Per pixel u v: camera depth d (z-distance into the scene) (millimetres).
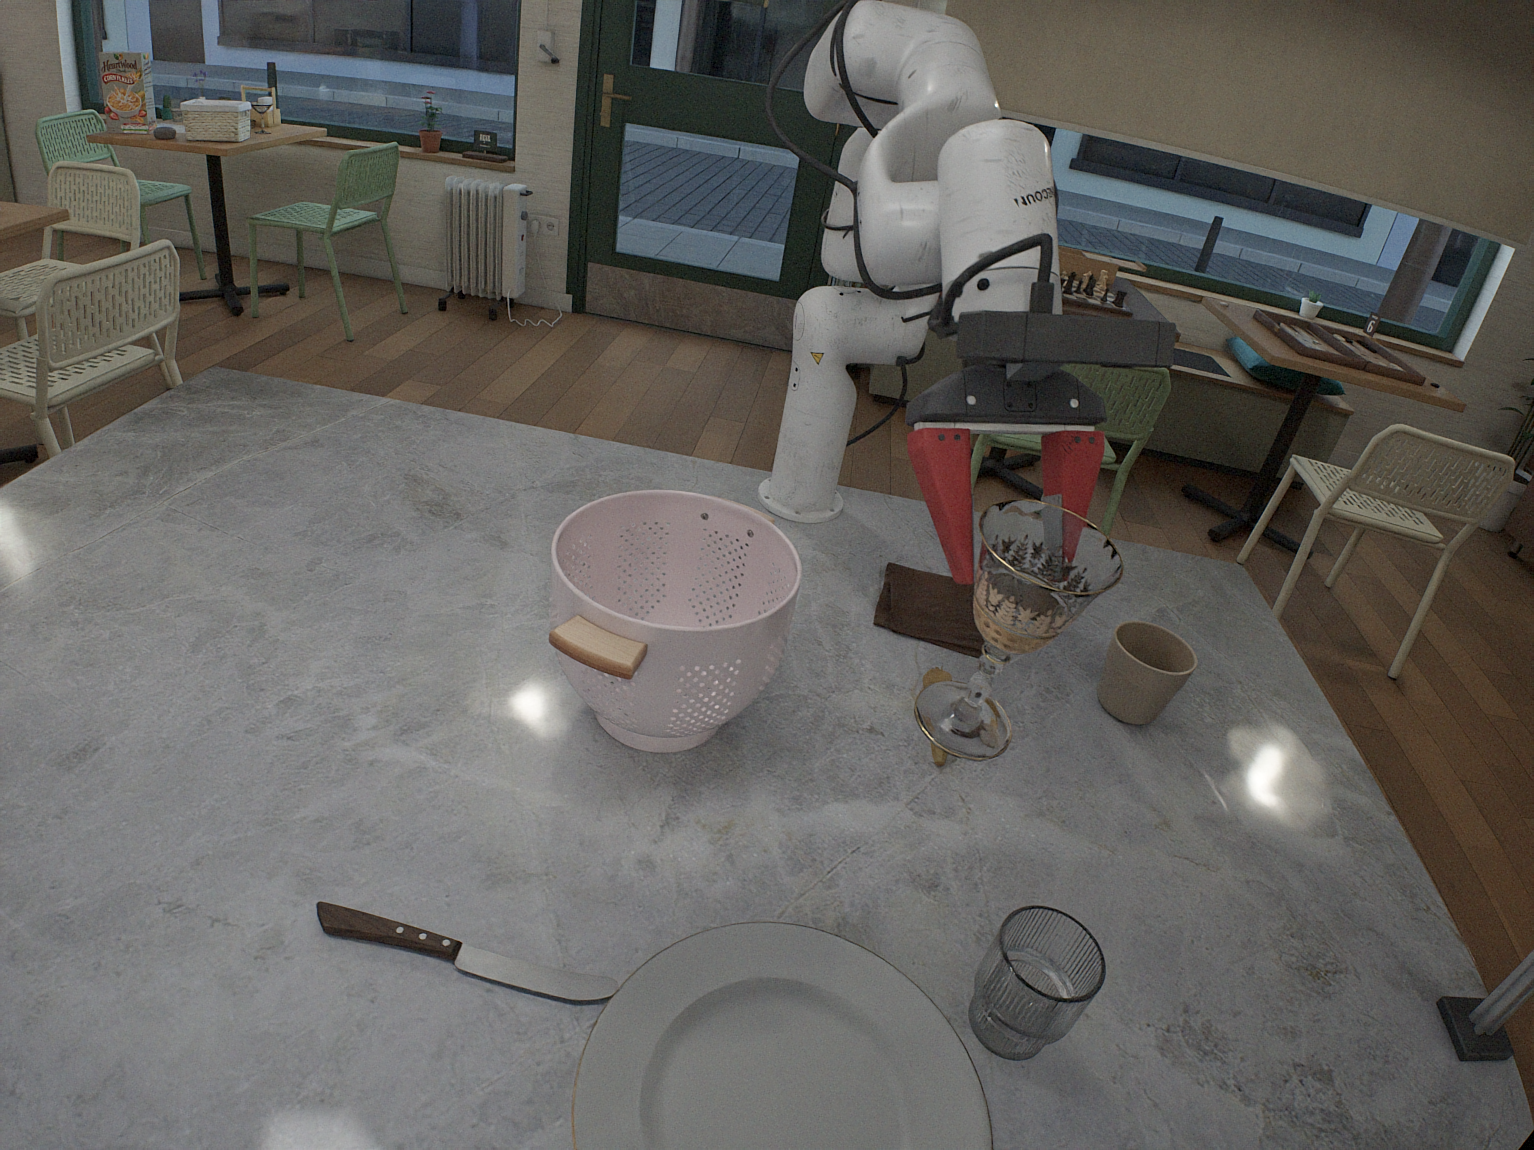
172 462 1094
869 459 3226
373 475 1138
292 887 616
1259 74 3163
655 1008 564
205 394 1273
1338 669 2447
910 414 544
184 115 3086
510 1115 506
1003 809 787
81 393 1934
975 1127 516
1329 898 734
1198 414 3487
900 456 3289
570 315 4159
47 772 657
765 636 700
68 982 518
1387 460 2161
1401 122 3133
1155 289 3679
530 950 606
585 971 599
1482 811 1971
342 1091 500
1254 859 767
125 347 2140
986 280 522
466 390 3251
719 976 592
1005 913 688
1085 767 849
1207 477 3562
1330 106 3165
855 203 701
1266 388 3382
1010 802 796
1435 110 3080
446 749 756
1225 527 3063
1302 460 2641
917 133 678
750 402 3540
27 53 3915
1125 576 1189
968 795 796
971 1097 533
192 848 627
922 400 528
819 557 1119
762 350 4114
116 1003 514
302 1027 529
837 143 3621
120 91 3093
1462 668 2546
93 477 1037
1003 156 522
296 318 3660
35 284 2474
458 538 1040
